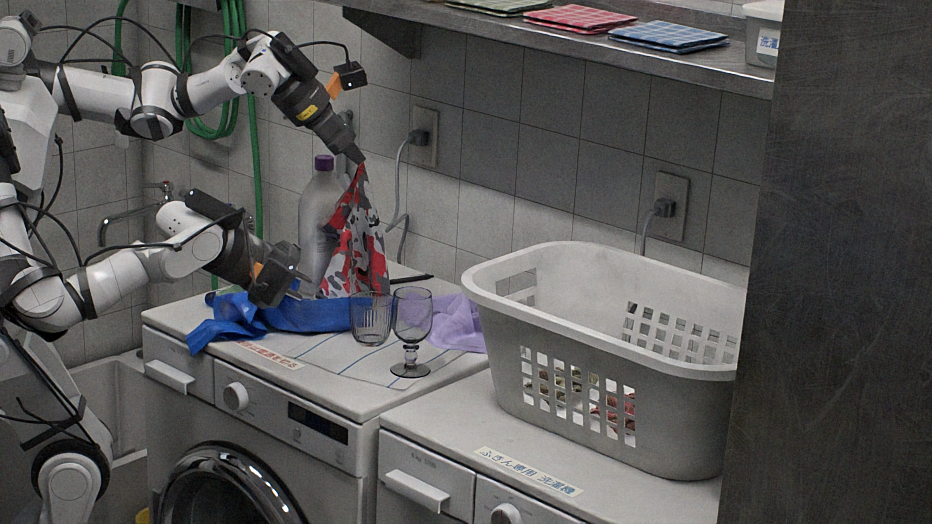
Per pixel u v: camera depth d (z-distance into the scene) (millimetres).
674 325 2398
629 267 2447
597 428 2293
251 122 3235
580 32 2356
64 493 2568
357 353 2527
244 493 2496
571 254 2491
